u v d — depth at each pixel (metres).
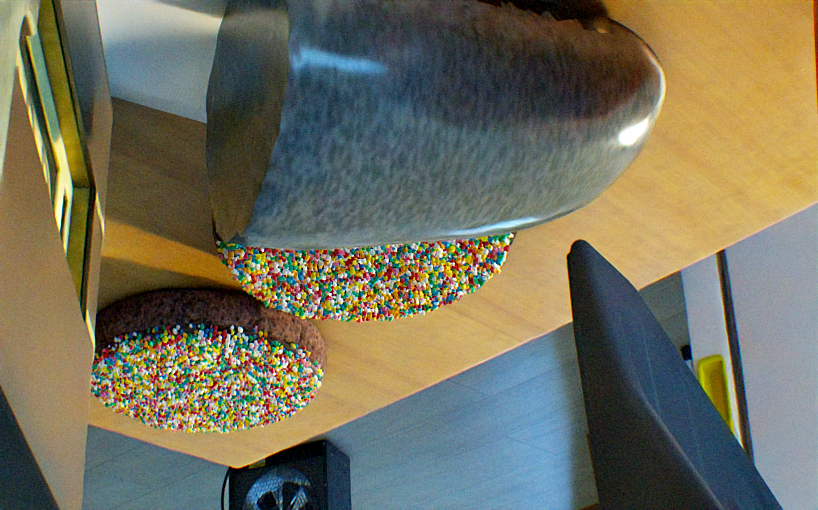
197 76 0.269
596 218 0.330
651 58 0.250
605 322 0.144
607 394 0.136
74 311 0.218
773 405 1.083
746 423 1.107
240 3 0.233
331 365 0.410
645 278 0.364
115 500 3.418
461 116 0.222
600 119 0.237
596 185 0.251
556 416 2.936
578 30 0.239
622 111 0.240
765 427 1.080
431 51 0.218
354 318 0.346
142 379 0.380
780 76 0.276
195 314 0.353
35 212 0.179
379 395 0.436
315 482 2.978
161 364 0.370
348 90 0.211
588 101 0.235
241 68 0.231
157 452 3.061
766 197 0.324
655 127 0.293
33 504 0.207
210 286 0.357
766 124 0.293
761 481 0.147
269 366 0.375
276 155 0.213
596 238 0.340
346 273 0.322
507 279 0.360
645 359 0.147
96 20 0.236
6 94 0.141
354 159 0.217
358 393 0.433
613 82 0.239
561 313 0.382
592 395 0.139
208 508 3.496
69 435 0.215
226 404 0.401
